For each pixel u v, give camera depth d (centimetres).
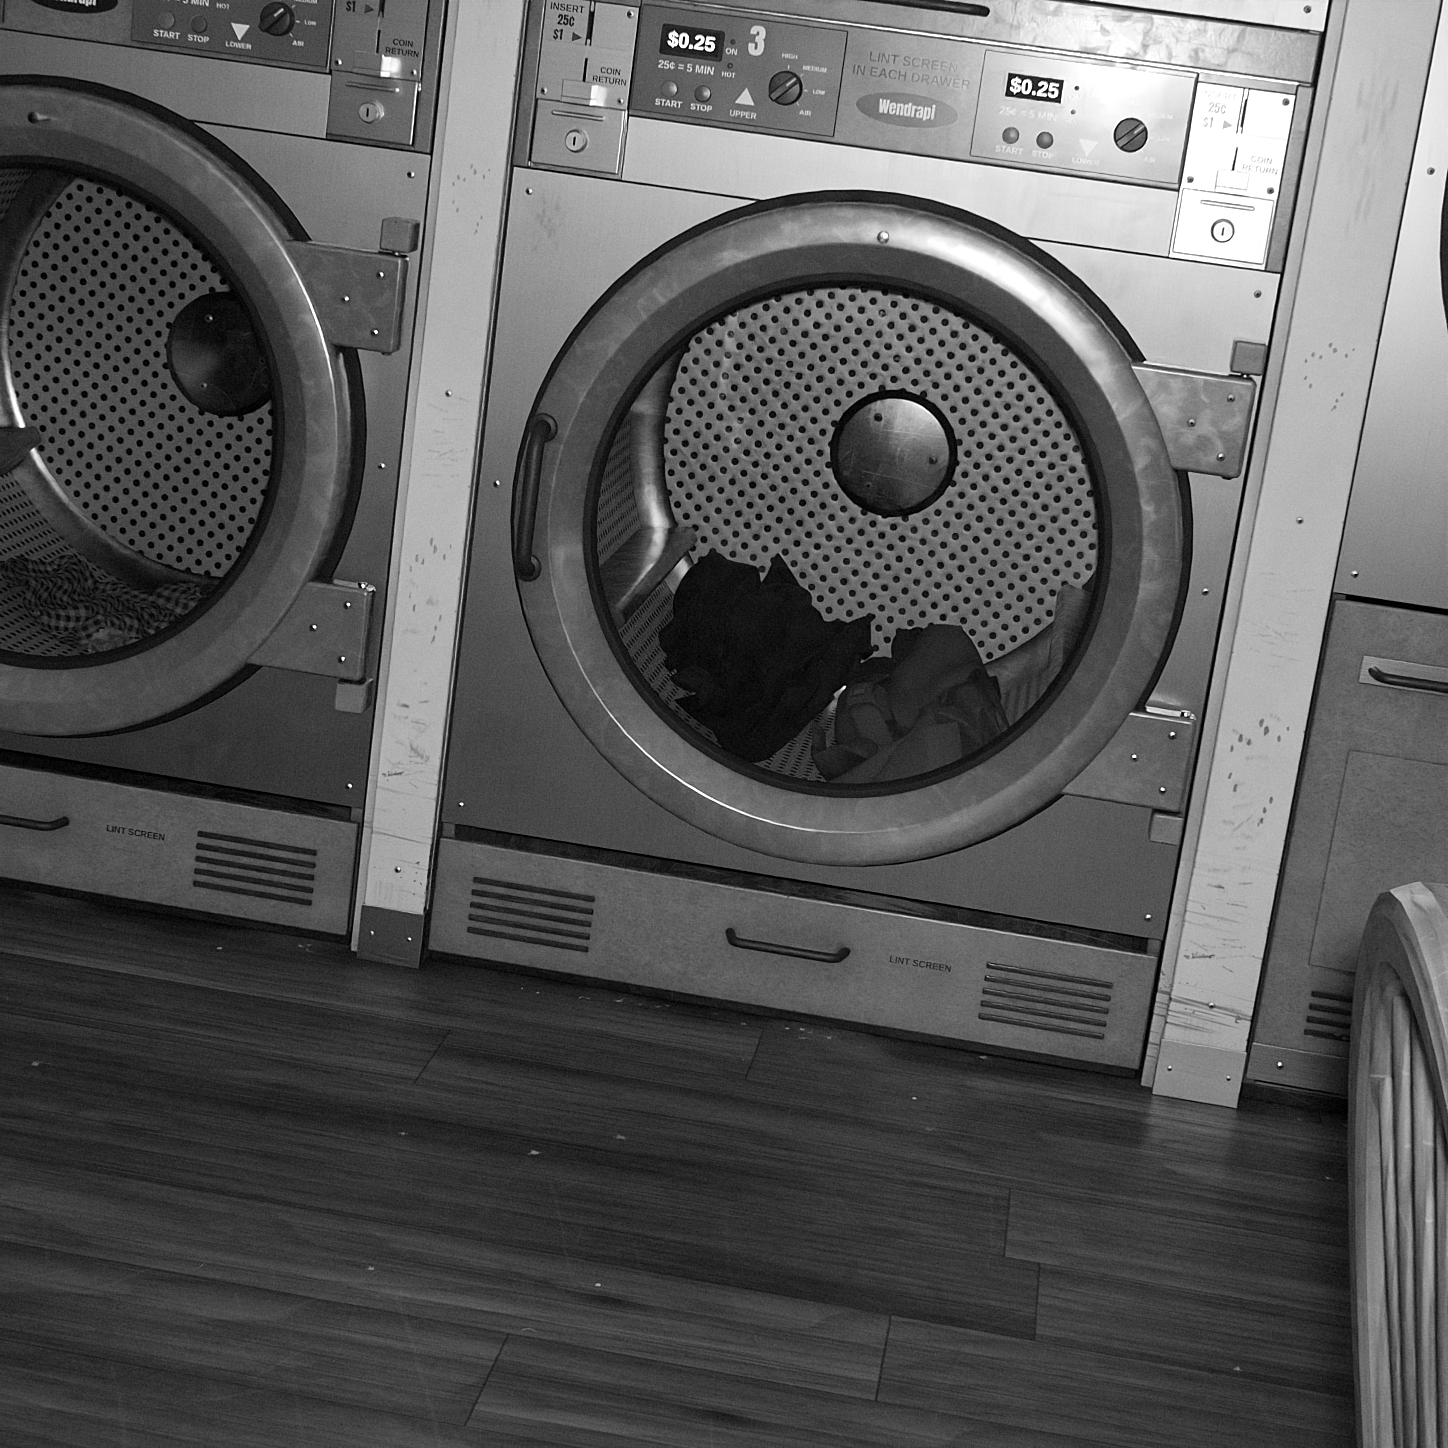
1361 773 325.9
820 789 334.0
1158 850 332.9
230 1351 245.8
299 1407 237.9
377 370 332.7
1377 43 306.9
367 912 345.2
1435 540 320.5
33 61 330.1
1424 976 72.0
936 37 314.7
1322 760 326.5
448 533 333.3
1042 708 328.2
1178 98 312.2
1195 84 312.0
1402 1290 87.6
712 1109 314.2
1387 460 319.3
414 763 340.3
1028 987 337.3
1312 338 314.8
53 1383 236.5
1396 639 322.2
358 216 328.9
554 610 330.6
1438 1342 77.1
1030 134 315.2
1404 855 327.4
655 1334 259.4
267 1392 239.7
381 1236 271.9
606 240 325.7
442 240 325.6
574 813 341.7
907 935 338.2
